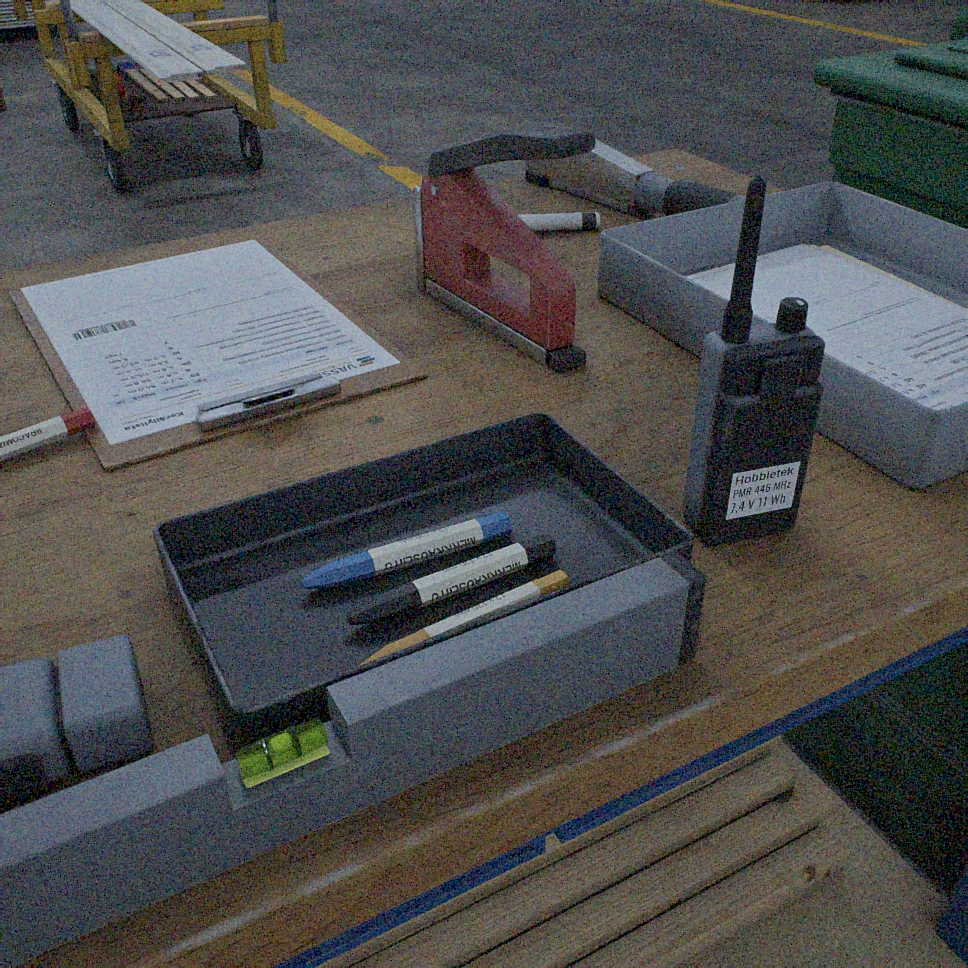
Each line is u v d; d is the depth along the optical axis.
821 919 1.080
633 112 4.834
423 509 0.573
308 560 0.535
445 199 0.763
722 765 1.133
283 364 0.721
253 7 7.531
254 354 0.735
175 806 0.352
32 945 0.351
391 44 6.292
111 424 0.653
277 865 0.384
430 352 0.746
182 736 0.438
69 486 0.602
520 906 1.008
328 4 7.613
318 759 0.387
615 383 0.703
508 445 0.601
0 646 0.487
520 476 0.601
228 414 0.648
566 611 0.427
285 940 0.384
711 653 0.478
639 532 0.540
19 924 0.343
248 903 0.371
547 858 1.045
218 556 0.537
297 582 0.520
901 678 1.295
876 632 0.497
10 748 0.398
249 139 3.979
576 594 0.436
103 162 4.230
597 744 0.432
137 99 3.862
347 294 0.836
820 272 0.846
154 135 4.576
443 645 0.410
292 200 3.793
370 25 6.854
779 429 0.510
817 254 0.880
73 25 3.313
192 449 0.635
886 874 1.125
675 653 0.463
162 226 3.570
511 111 4.873
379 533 0.555
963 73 0.987
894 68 1.034
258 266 0.877
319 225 0.976
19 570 0.536
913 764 1.329
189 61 2.921
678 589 0.439
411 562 0.527
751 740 0.707
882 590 0.515
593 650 0.430
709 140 4.416
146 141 4.494
